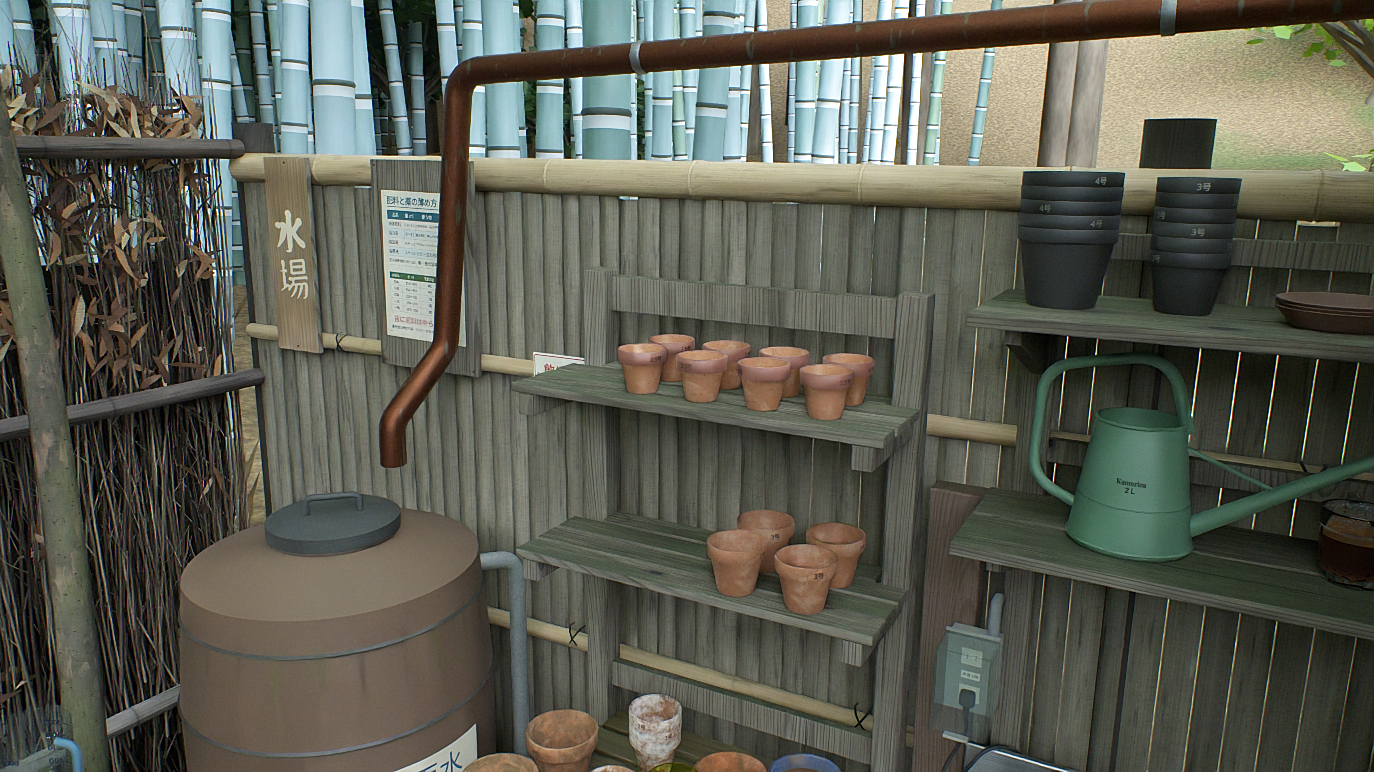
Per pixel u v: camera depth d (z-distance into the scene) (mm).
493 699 1861
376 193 1991
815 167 1568
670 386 1538
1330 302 1174
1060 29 1248
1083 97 12721
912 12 16978
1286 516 1356
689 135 9156
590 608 1819
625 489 1882
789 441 1707
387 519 1733
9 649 1966
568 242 1837
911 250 1529
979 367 1517
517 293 1920
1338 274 1275
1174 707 1471
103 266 2053
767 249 1651
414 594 1620
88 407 1977
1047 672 1554
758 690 1796
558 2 4846
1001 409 1517
